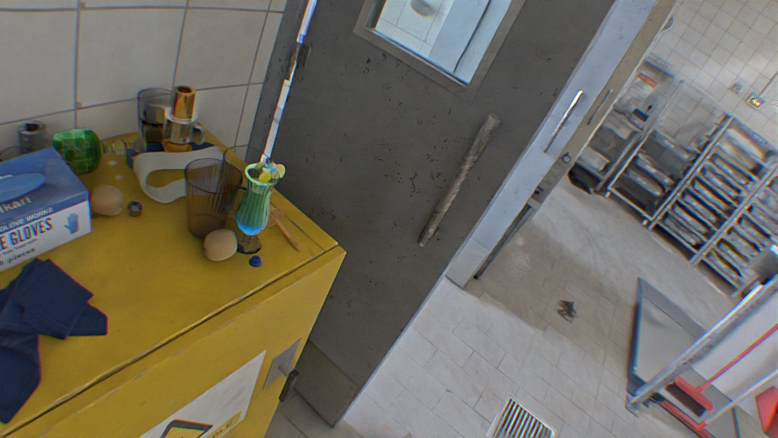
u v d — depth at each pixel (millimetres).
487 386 1800
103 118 650
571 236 3404
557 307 2503
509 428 1658
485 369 1877
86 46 541
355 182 969
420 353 1807
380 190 934
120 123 688
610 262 3339
